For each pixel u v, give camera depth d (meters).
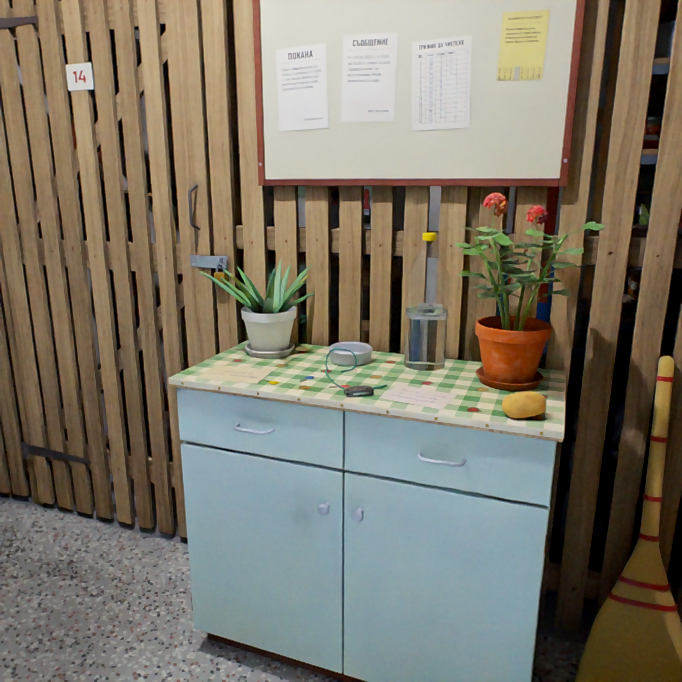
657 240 1.399
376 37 1.499
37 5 1.847
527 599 1.271
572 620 1.713
